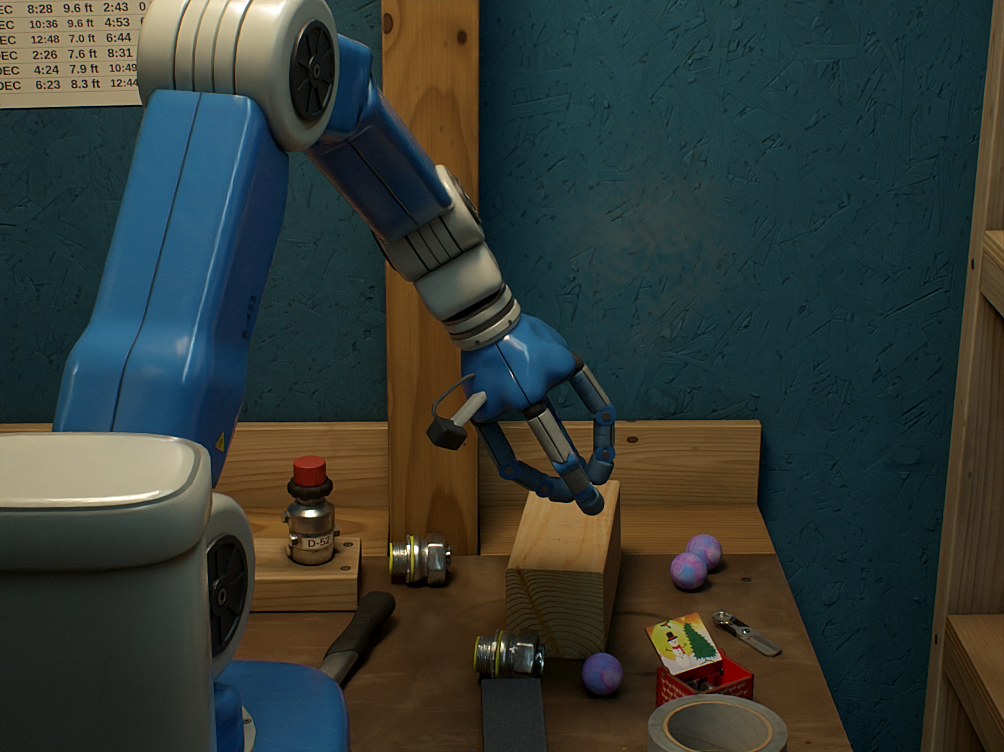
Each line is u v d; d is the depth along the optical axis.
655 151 1.888
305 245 1.914
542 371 1.447
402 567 1.803
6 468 0.855
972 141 1.893
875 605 2.073
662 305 1.945
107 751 0.860
